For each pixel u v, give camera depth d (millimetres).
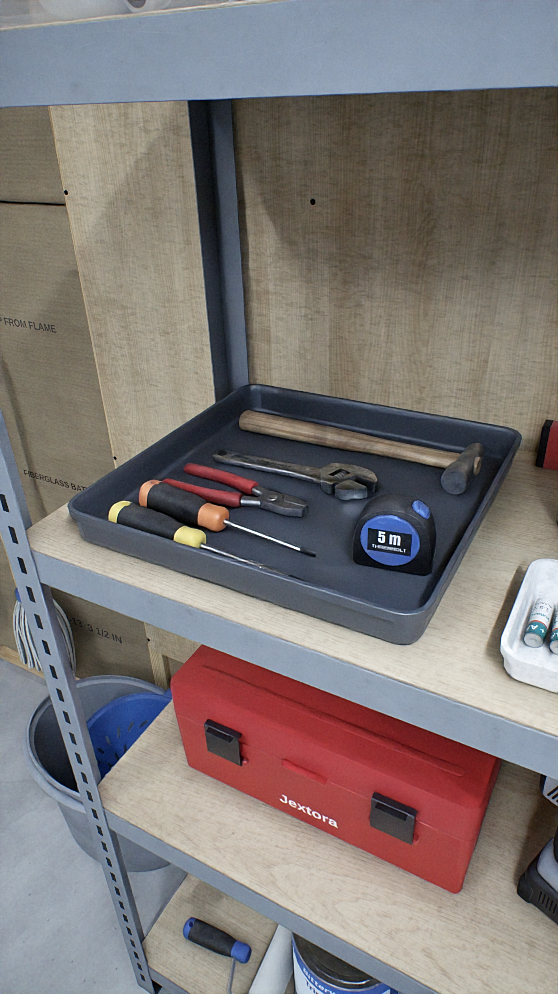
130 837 897
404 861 798
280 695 830
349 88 331
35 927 1271
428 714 511
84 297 1092
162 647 1442
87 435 1271
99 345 1110
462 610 575
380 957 732
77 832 1344
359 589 600
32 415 1324
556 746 465
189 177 886
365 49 319
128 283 1019
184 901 1204
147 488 699
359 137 759
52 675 778
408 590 596
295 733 783
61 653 805
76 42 390
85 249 1028
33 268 1135
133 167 919
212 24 348
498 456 799
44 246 1100
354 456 816
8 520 666
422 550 595
